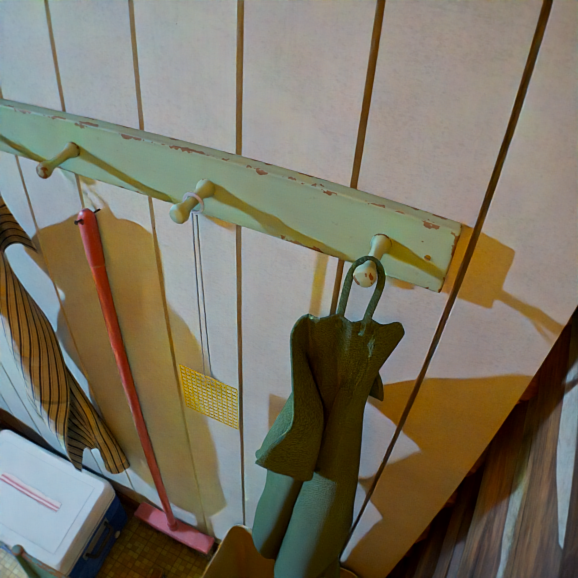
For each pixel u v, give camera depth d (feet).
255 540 3.288
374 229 1.775
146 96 1.894
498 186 1.549
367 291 2.066
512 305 1.806
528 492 1.756
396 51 1.415
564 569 1.081
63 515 4.695
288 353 2.534
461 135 1.497
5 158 2.527
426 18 1.315
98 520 4.877
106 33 1.774
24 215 2.786
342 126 1.651
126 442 4.358
